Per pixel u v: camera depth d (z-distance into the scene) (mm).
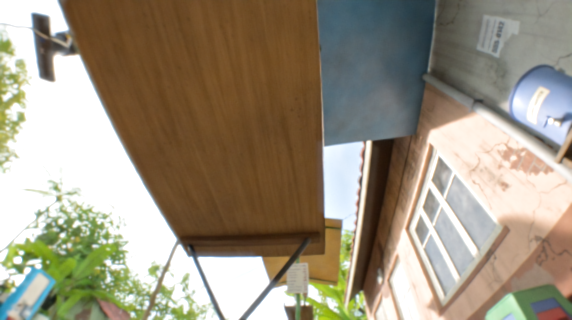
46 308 8117
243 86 555
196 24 474
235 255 968
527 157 1084
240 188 744
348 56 1881
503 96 1220
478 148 1514
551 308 731
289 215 808
